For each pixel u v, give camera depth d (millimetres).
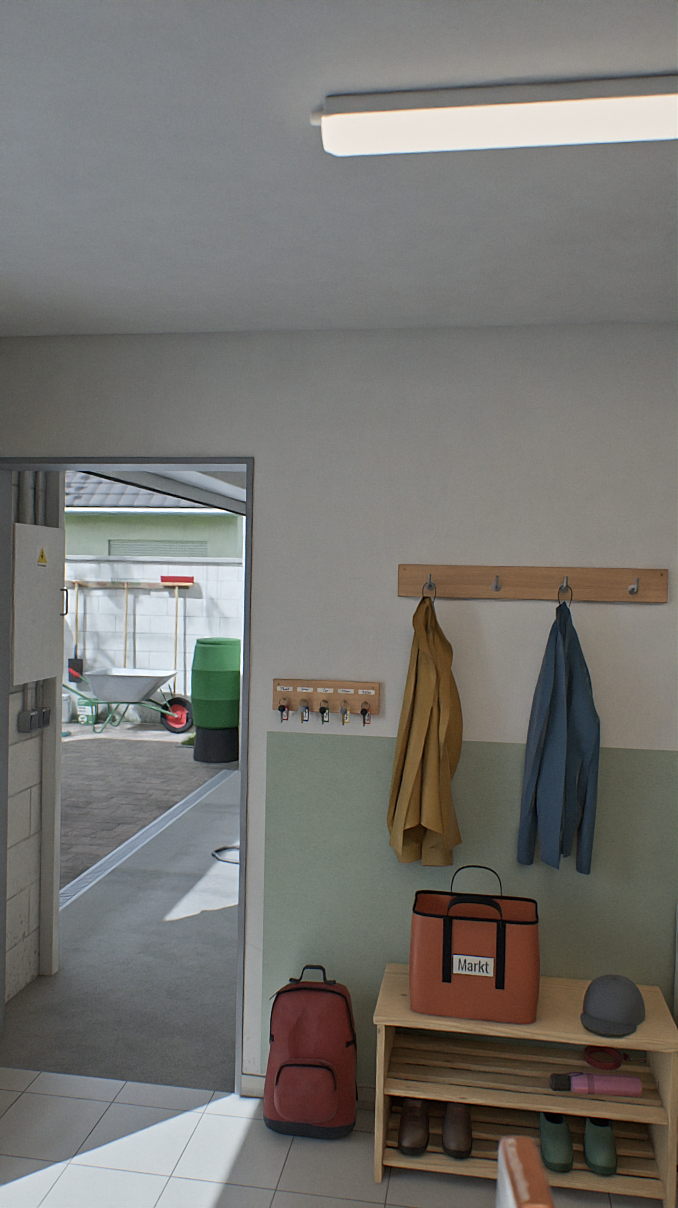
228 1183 2468
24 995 3534
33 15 1248
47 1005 3456
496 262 2182
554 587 2695
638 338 2665
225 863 5196
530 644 2729
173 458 2884
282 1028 2663
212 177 1747
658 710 2675
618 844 2698
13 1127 2696
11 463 2970
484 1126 2652
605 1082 2465
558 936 2730
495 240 2040
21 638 3319
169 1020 3360
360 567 2805
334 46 1306
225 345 2859
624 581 2664
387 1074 2573
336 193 1808
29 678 3385
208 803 6544
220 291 2451
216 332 2863
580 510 2699
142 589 9919
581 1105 2426
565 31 1259
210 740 7952
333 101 1438
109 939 4088
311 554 2828
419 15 1230
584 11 1214
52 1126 2705
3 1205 2365
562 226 1952
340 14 1232
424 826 2626
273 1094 2663
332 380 2808
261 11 1229
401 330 2772
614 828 2699
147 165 1701
